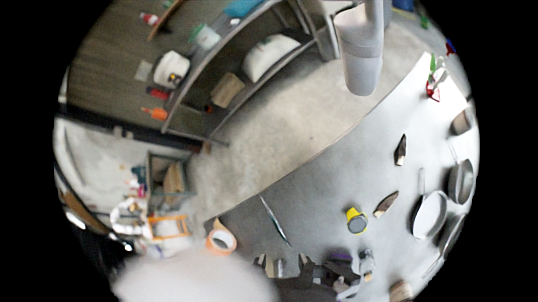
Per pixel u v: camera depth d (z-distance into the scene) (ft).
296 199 1.055
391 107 0.720
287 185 1.125
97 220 5.044
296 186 1.079
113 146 3.355
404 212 0.525
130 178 5.446
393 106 0.709
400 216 0.537
